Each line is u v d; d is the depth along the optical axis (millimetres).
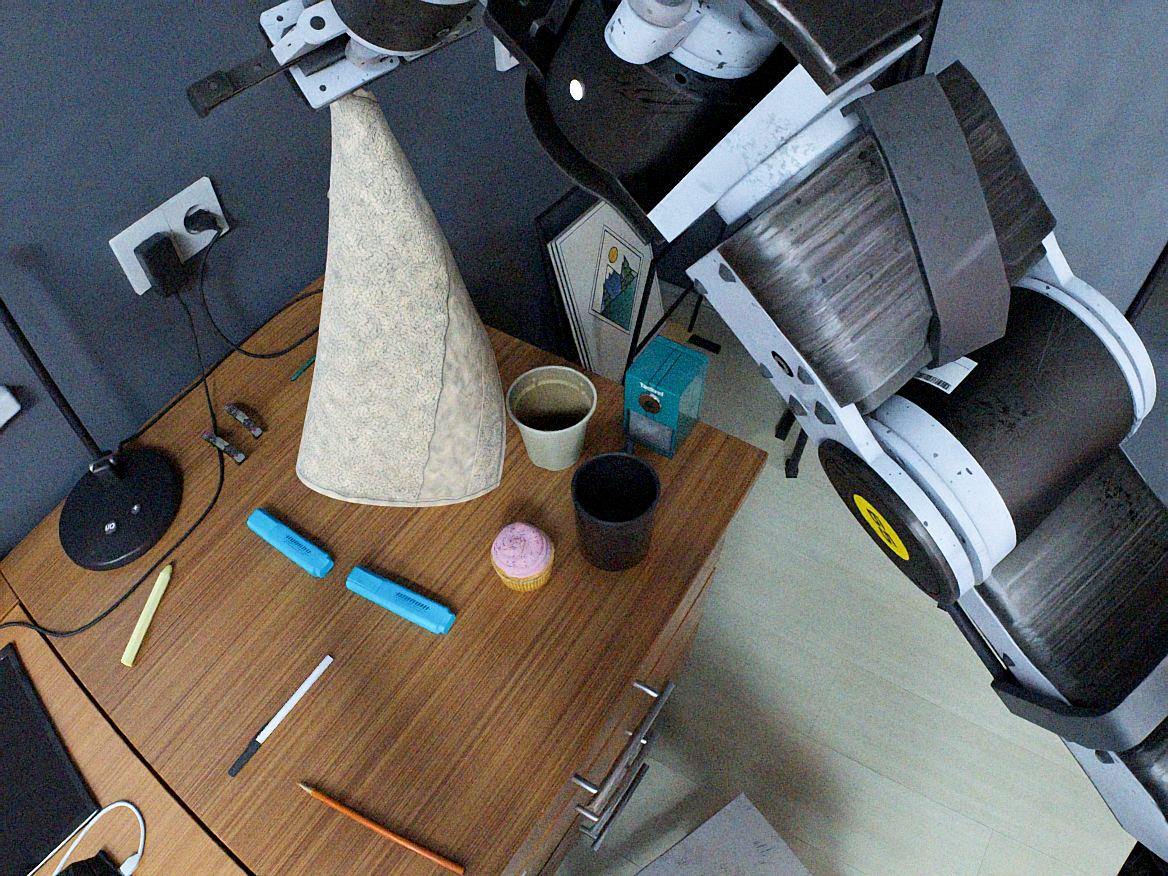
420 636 646
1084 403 148
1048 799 1147
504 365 869
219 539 715
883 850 1126
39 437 712
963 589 160
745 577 1510
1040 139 835
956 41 812
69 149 608
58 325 684
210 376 875
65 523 706
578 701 605
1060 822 1114
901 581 1484
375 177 352
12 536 719
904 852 1120
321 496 750
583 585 678
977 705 1289
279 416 826
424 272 401
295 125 860
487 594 674
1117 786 154
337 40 244
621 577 683
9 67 510
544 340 1778
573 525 722
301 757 570
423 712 599
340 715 596
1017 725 1253
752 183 154
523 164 1362
